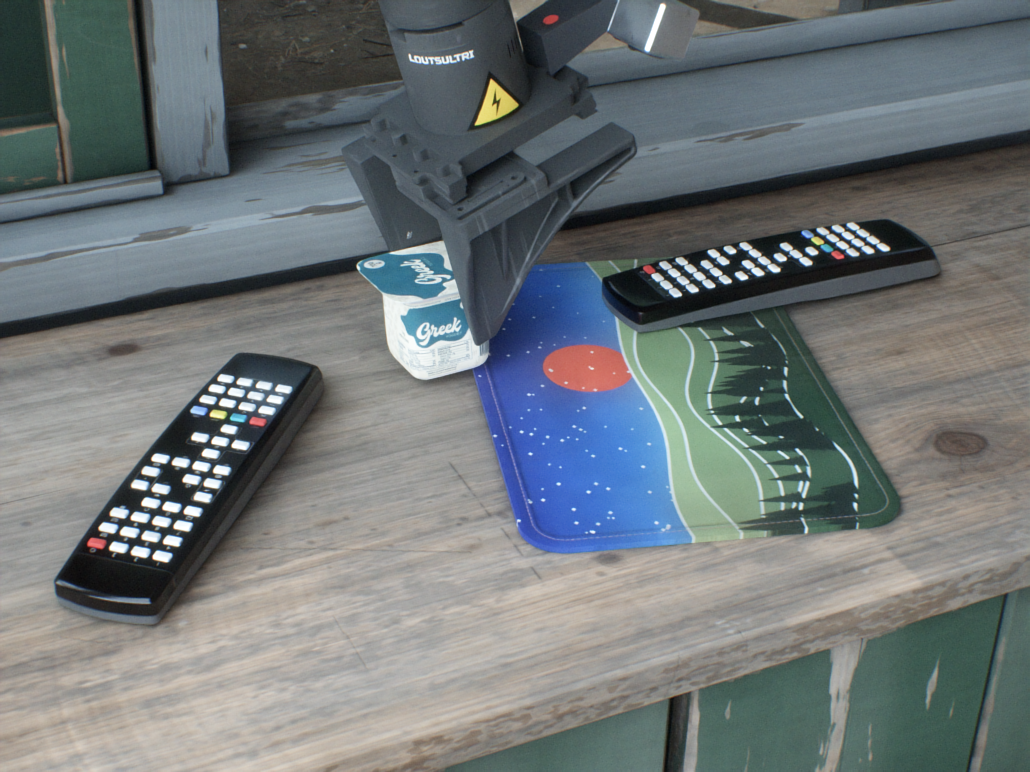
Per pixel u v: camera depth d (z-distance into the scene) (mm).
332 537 755
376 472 798
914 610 743
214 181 953
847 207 1048
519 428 826
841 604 725
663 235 1010
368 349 892
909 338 915
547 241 825
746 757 757
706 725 735
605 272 963
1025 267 987
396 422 834
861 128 1066
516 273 835
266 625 704
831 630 725
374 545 751
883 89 1091
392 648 693
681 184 1028
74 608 704
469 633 702
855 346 906
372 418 837
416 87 795
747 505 777
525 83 807
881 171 1094
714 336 905
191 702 664
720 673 708
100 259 890
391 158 811
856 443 822
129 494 745
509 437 820
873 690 773
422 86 791
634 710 710
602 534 756
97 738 646
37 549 743
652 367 877
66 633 696
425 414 841
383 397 853
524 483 788
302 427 828
